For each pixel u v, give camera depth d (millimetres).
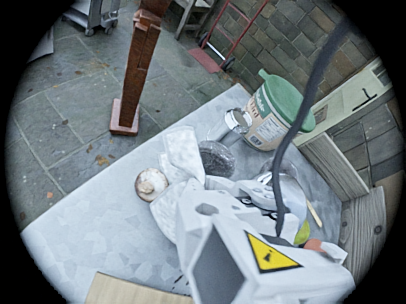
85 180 949
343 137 906
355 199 491
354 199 494
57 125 993
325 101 1751
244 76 2309
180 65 1834
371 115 814
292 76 1985
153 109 1404
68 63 1206
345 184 492
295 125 73
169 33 2033
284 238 84
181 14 2294
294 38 1748
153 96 1464
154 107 1417
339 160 467
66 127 1016
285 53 1885
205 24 2190
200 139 354
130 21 1794
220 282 52
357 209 457
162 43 1869
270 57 1997
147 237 230
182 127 174
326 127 1234
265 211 100
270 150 435
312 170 515
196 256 72
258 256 52
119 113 1124
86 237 196
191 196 101
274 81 367
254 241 61
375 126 722
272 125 349
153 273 214
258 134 382
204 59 2105
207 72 2015
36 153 872
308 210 421
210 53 2262
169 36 2000
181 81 1722
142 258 216
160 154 292
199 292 60
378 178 512
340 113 1237
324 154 485
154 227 241
